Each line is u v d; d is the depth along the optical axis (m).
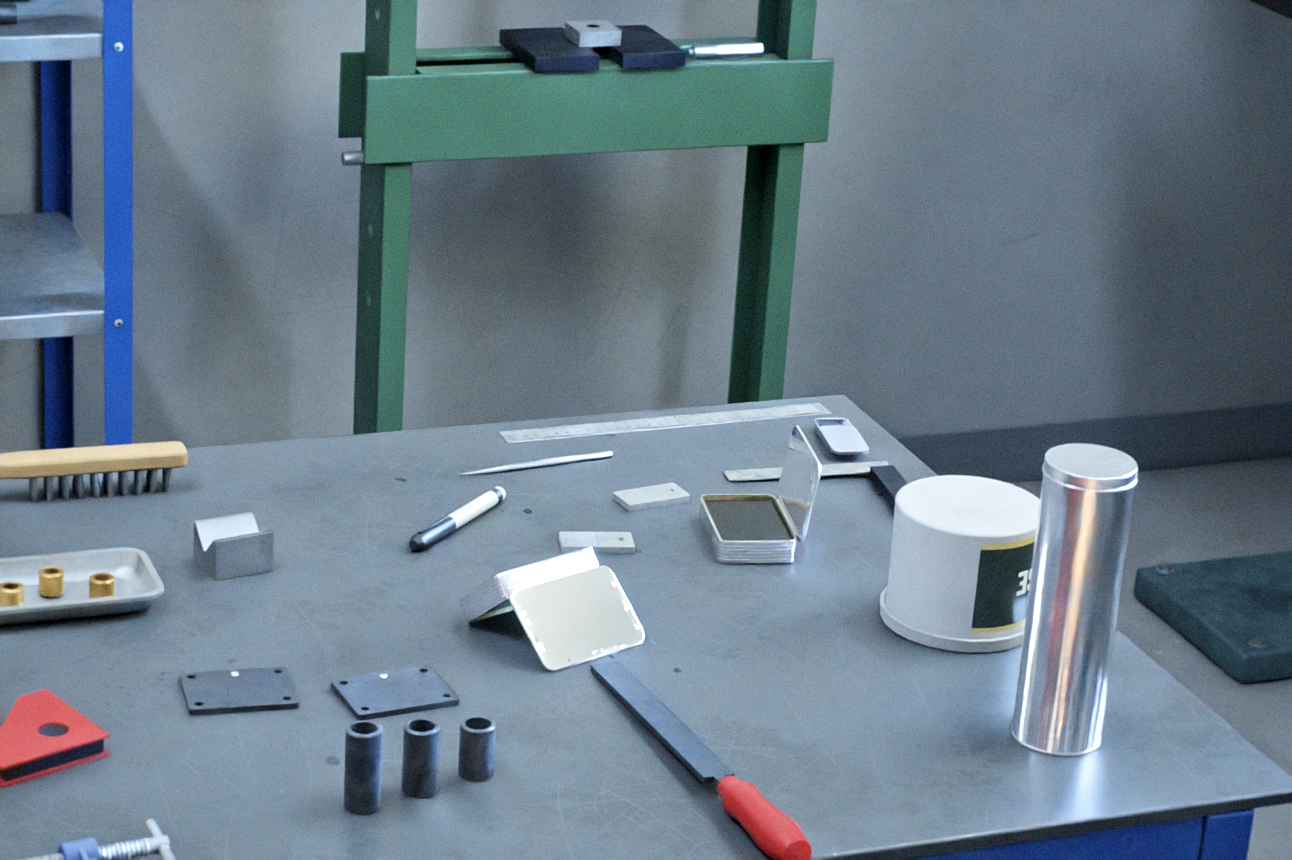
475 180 4.402
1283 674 4.311
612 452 2.687
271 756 2.122
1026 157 4.726
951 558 2.325
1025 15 4.630
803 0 4.105
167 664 2.245
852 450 2.695
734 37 4.220
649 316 4.590
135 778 2.081
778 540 2.485
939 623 2.348
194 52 4.177
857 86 4.571
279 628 2.313
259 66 4.218
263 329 4.369
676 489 2.602
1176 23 4.734
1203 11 4.743
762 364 4.298
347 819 2.046
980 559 2.321
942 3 4.571
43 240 4.055
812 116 4.167
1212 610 4.407
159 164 4.219
